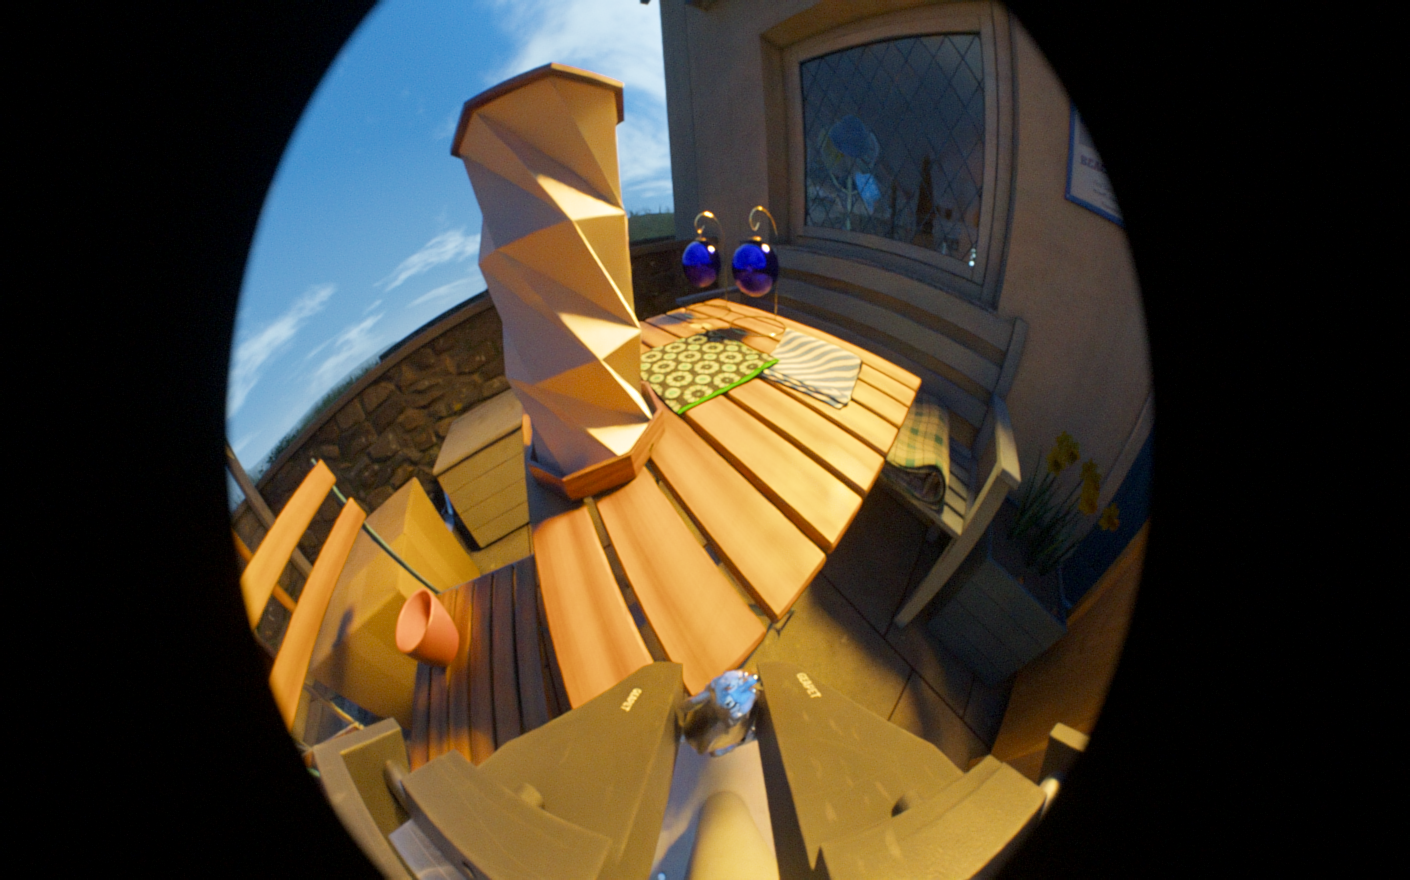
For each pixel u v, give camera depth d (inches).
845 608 29.47
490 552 39.31
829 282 41.07
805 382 12.97
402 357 29.03
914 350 30.83
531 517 8.13
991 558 14.61
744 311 24.60
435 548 23.14
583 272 6.35
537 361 6.62
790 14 18.48
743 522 7.58
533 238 5.02
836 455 9.16
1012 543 14.75
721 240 61.69
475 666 11.35
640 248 52.70
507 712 9.80
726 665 4.80
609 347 7.53
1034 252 9.24
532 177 4.29
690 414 11.96
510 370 7.28
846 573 33.20
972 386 23.09
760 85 32.00
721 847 5.67
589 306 7.06
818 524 7.15
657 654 28.66
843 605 29.86
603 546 41.16
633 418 9.87
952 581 21.75
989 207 14.68
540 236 5.07
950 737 11.94
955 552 16.83
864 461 8.74
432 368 34.84
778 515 7.60
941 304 23.05
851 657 24.53
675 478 9.14
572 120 4.09
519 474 39.90
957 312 21.21
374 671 8.98
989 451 22.02
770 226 48.11
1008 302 14.82
